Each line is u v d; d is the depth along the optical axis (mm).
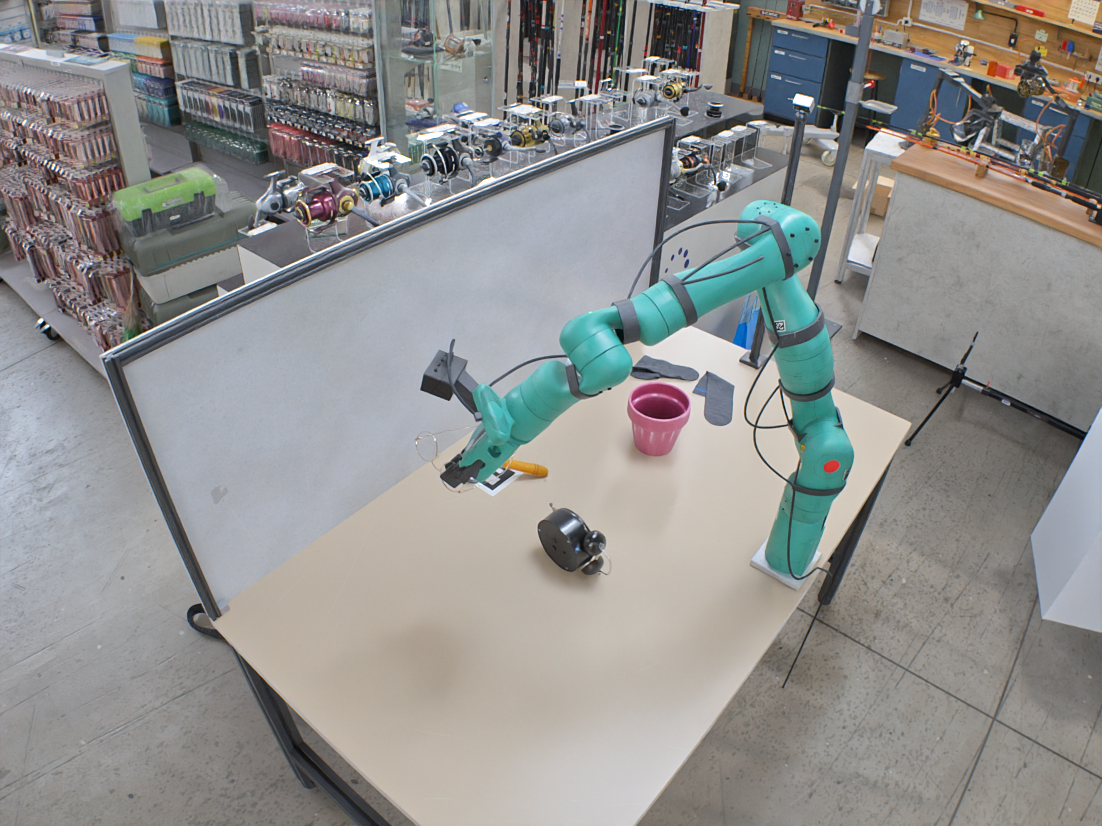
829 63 5704
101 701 1873
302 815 1682
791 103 6056
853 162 5566
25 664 1934
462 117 2122
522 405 1039
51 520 2400
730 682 1242
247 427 1217
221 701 1917
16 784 1637
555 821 1046
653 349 2042
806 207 4739
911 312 3198
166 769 1739
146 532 2388
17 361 3171
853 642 2128
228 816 1659
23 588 2155
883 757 1826
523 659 1274
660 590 1399
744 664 1270
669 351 2037
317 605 1346
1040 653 2063
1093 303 2607
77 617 2090
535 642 1302
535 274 1688
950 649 2095
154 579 2233
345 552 1450
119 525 2404
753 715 1943
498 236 1529
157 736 1811
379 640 1293
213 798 1692
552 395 1012
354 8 3213
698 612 1360
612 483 1626
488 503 1569
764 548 1465
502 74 5267
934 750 1832
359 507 1540
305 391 1289
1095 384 2740
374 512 1538
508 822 1042
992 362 3034
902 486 2668
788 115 6130
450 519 1530
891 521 2526
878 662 2069
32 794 1623
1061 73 4936
